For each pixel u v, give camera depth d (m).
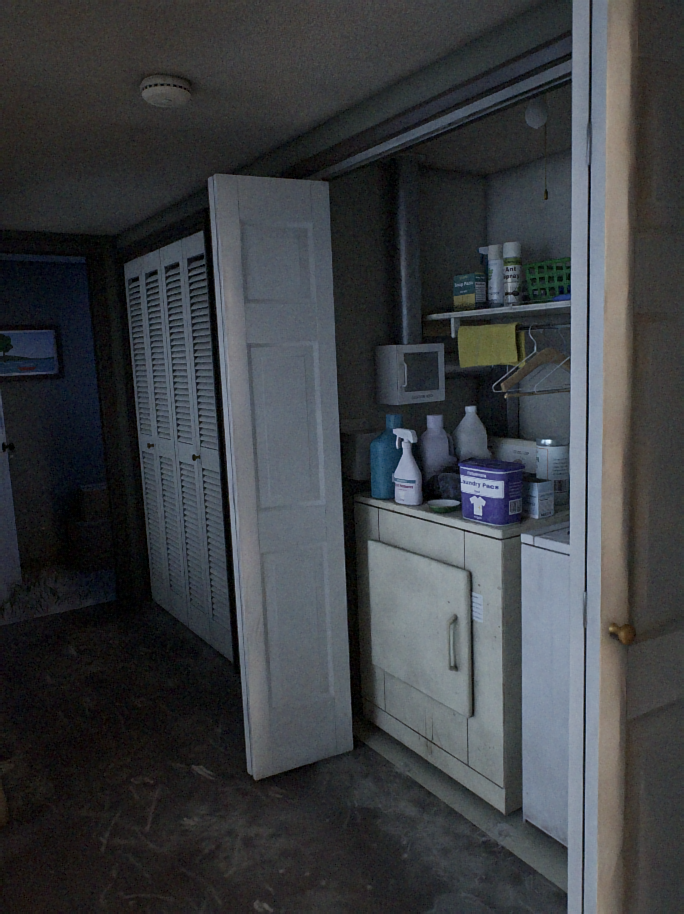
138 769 2.488
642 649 1.179
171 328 3.470
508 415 2.875
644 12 1.023
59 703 2.997
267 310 2.199
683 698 1.249
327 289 2.279
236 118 2.080
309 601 2.383
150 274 4.068
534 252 2.756
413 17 1.494
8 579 4.367
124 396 4.053
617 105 1.018
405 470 2.340
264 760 2.373
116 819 2.222
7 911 1.866
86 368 5.028
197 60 1.663
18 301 4.739
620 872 1.216
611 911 1.216
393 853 2.019
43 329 4.824
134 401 4.038
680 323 1.144
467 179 2.862
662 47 1.048
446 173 2.798
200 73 1.740
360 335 2.643
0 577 4.233
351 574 2.729
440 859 1.988
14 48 1.559
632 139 1.040
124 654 3.470
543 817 2.003
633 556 1.152
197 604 3.603
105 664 3.364
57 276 4.860
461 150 2.520
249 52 1.632
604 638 1.131
